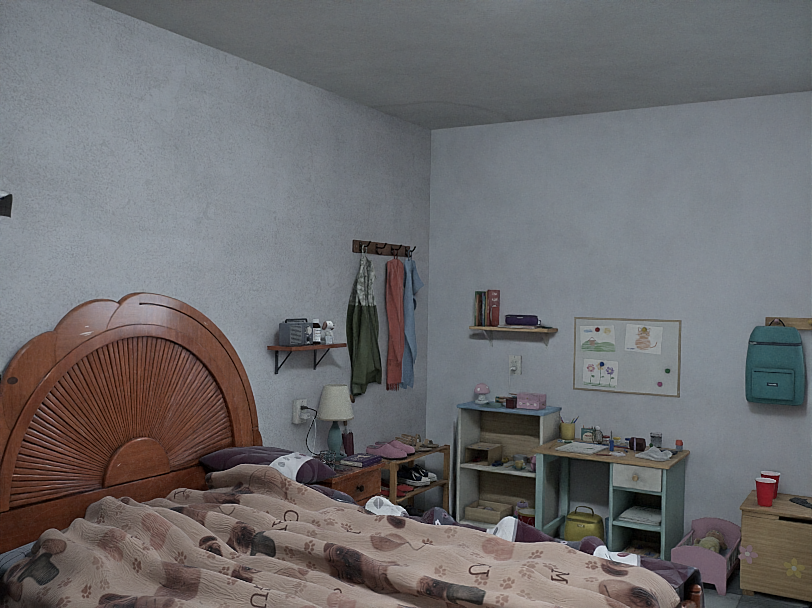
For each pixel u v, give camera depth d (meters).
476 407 4.656
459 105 4.465
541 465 4.271
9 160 2.689
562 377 4.694
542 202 4.756
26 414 2.700
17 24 2.704
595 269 4.592
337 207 4.288
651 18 3.026
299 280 4.025
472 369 4.994
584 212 4.625
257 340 3.766
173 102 3.297
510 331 4.862
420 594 2.326
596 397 4.590
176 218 3.323
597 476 4.588
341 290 4.336
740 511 4.197
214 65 3.491
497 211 4.905
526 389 4.810
